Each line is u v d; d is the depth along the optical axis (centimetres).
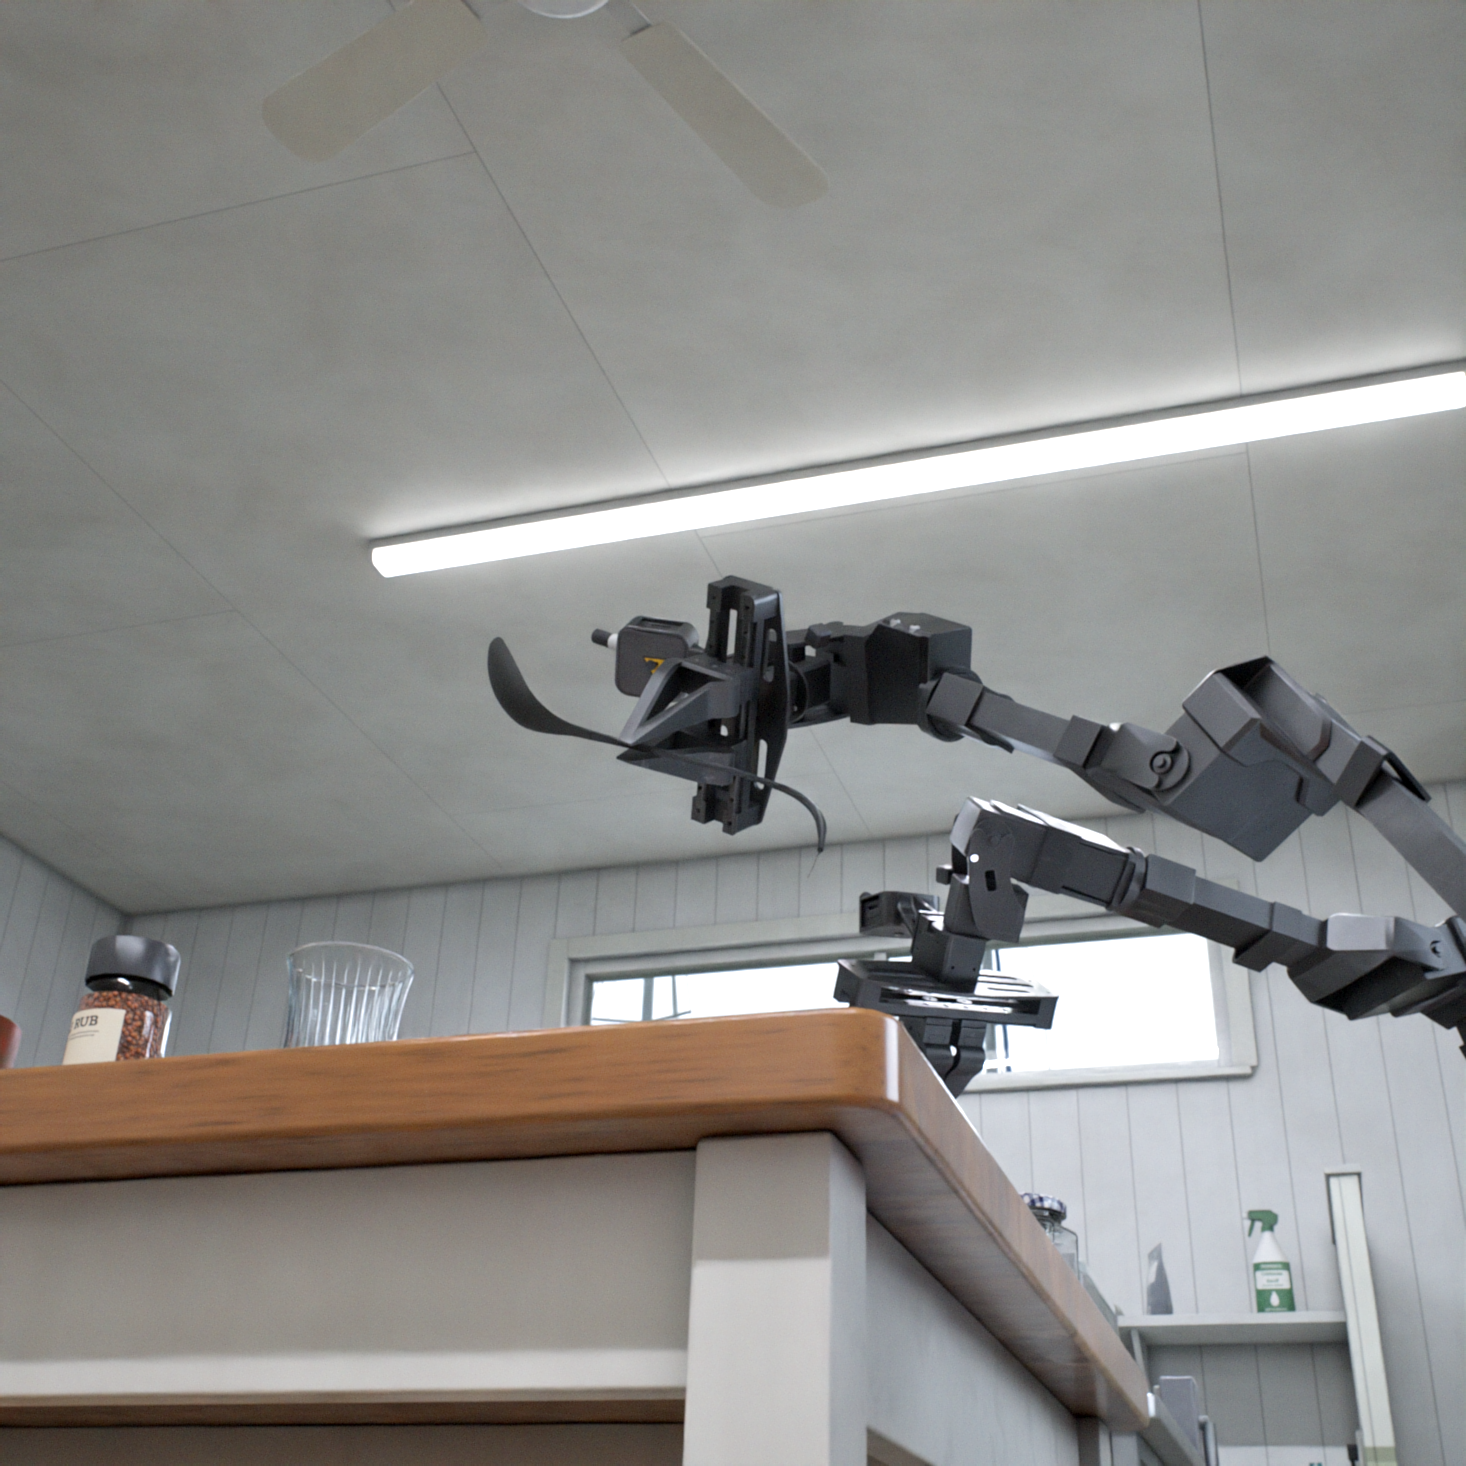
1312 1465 392.2
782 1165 58.8
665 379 362.4
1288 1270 439.2
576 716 488.6
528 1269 61.3
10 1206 69.1
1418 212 315.2
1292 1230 460.5
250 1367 62.7
